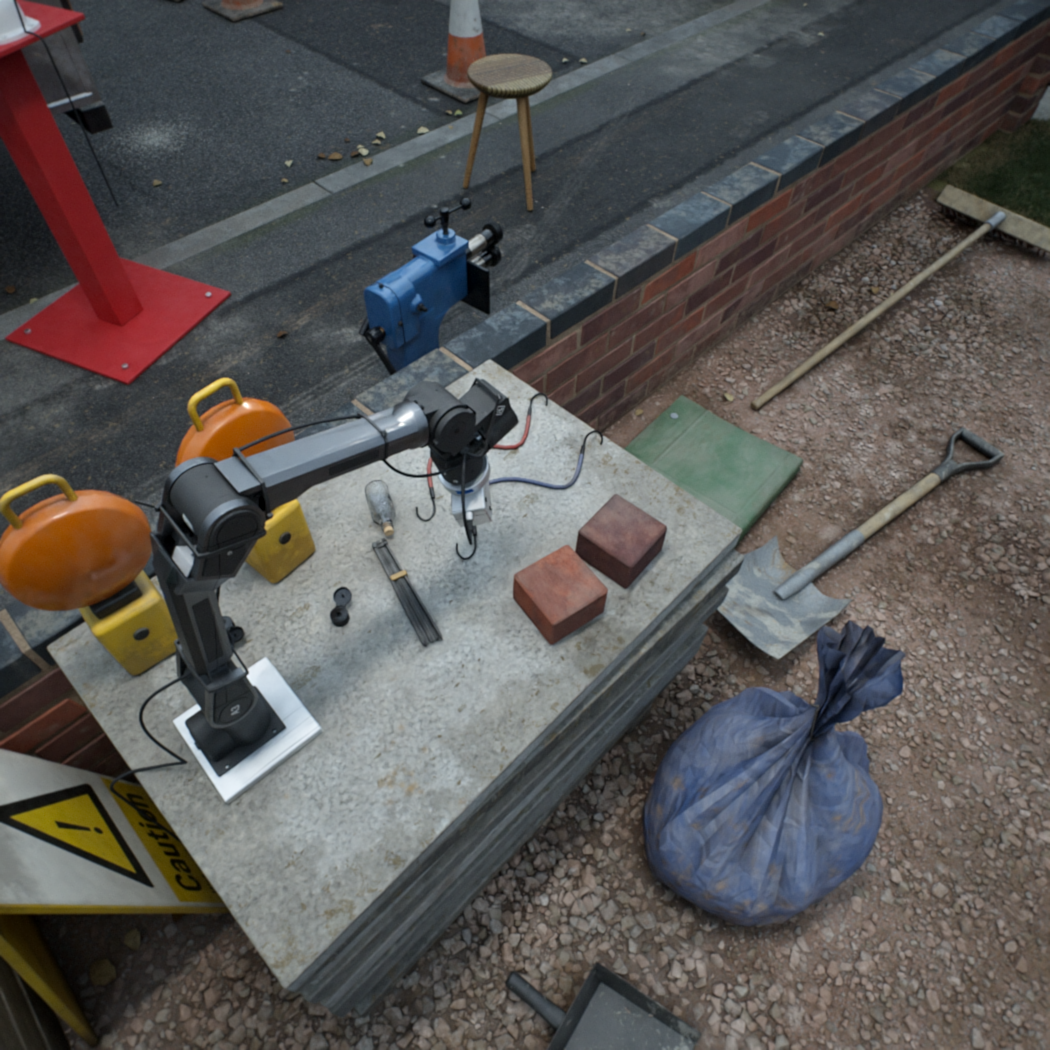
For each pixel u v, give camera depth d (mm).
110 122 2418
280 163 3023
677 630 1196
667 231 1796
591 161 3062
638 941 1334
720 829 1217
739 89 3494
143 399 2170
